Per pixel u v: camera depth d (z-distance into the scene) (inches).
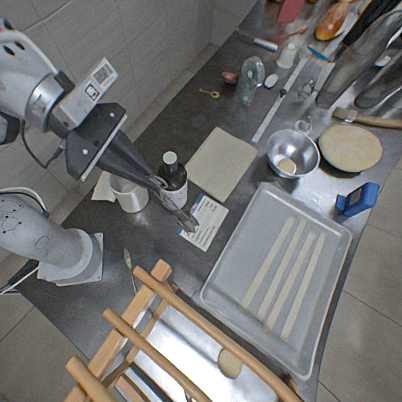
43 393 48.99
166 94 81.89
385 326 53.79
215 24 87.03
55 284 24.00
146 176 14.13
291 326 22.23
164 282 12.67
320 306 22.74
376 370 50.98
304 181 28.84
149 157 30.26
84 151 11.67
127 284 24.03
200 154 30.16
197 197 27.98
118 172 13.07
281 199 27.53
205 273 24.46
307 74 36.46
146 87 73.24
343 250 24.60
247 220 26.60
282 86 35.46
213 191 27.80
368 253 59.71
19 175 50.32
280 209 27.18
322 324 21.66
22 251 15.32
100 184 28.46
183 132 31.88
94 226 26.53
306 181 28.84
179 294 23.65
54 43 44.03
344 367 50.58
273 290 23.56
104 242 25.79
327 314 22.89
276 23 41.31
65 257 19.45
